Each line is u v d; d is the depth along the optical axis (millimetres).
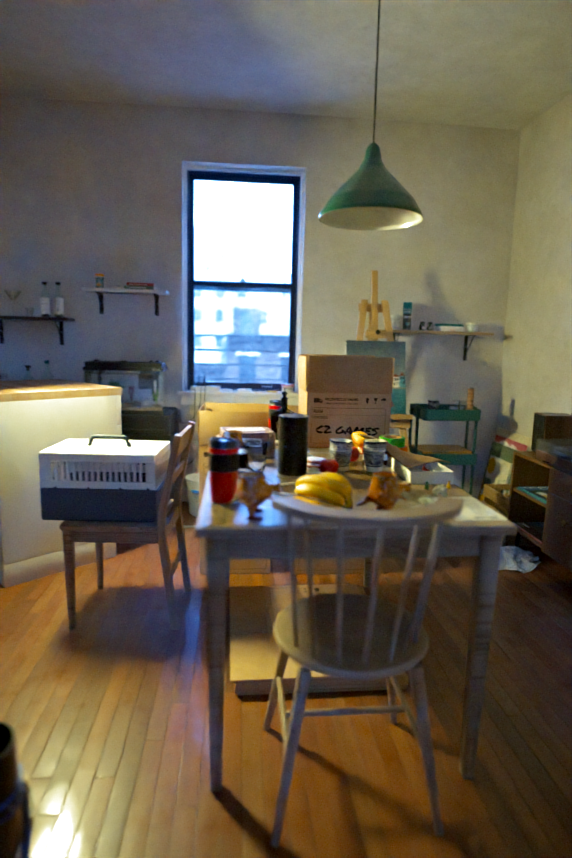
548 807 1393
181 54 2933
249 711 1741
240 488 1332
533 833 1316
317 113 3657
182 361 3867
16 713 1696
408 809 1381
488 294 3993
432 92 3301
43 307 3617
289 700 1801
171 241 3731
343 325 3932
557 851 1268
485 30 2626
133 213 3679
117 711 1722
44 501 2155
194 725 1669
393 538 1359
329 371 2226
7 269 3661
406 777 1486
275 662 1914
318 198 3775
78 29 2706
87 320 3762
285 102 3500
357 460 2046
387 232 3855
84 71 3141
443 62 2943
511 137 3828
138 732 1632
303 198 3845
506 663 2041
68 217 3645
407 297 3942
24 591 2518
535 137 3634
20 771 1157
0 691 1799
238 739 1615
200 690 1840
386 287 3916
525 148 3763
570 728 1692
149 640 2139
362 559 2808
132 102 3550
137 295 3767
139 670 1942
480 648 1419
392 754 1570
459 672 1979
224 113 3631
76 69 3118
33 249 3656
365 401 2267
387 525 1094
